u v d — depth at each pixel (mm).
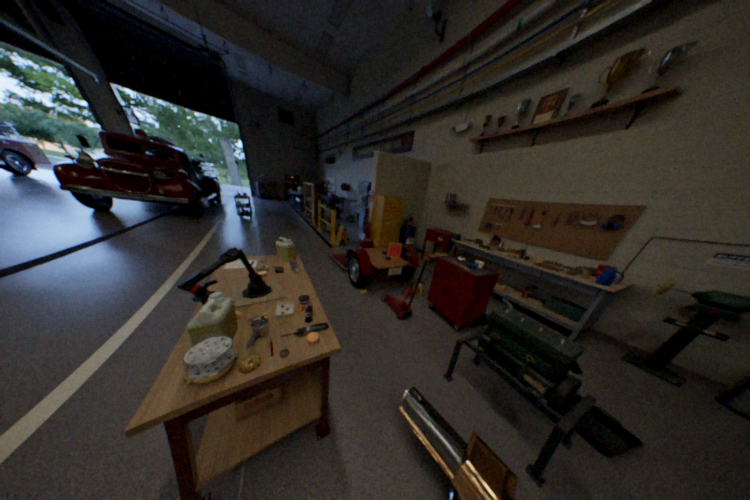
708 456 1958
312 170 15978
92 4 9269
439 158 5291
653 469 1764
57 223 5040
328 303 3086
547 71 3437
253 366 1029
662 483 1704
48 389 1825
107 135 6697
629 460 1771
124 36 10689
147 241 4640
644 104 2740
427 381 2027
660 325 2770
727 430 2211
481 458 1171
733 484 1830
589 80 3090
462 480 1186
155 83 11429
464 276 2531
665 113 2665
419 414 1380
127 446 1492
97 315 2526
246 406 1357
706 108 2516
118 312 2578
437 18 4811
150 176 6108
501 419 1813
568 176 3237
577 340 3017
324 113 13281
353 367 2072
